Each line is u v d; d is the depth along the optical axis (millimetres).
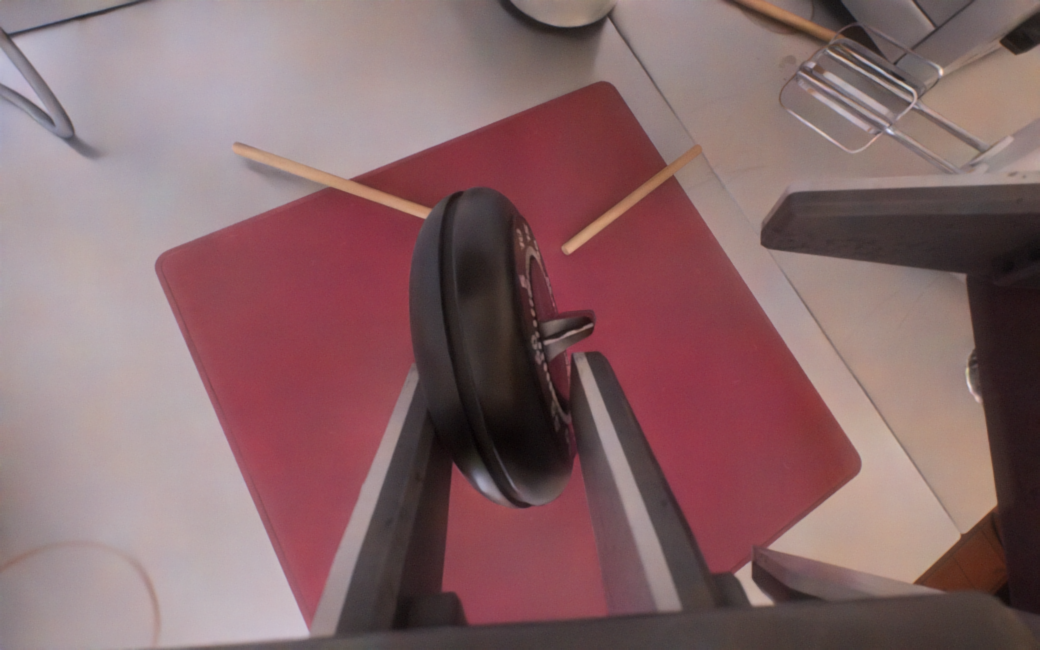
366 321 227
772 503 233
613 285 252
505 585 205
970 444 263
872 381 264
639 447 64
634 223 264
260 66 258
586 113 279
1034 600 83
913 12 291
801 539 234
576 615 206
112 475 197
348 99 261
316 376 216
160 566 191
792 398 250
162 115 242
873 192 86
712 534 225
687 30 313
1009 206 77
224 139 244
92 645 181
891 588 73
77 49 244
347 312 226
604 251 256
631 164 274
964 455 260
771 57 319
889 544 240
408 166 252
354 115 259
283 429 208
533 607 205
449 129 266
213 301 218
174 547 193
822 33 324
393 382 221
